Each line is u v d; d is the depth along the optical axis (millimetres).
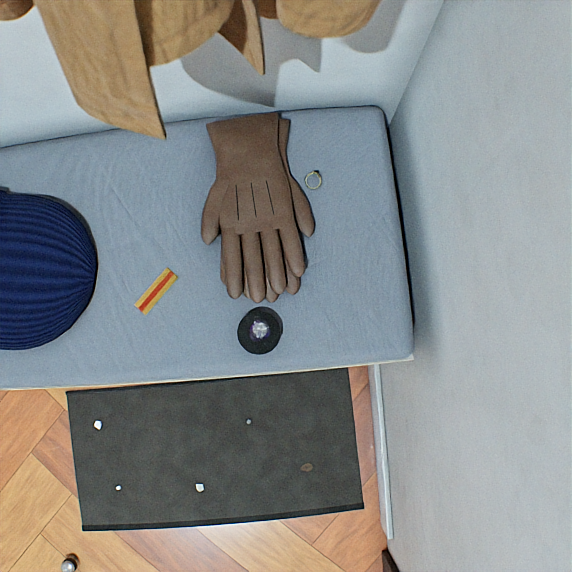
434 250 544
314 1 204
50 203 564
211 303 566
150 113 267
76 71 245
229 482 970
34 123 566
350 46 485
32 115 546
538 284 316
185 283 569
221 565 949
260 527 961
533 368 330
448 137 459
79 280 552
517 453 359
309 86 564
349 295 568
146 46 220
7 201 567
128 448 978
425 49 486
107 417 986
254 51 287
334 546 956
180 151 592
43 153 592
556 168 277
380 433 914
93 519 954
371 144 595
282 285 546
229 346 559
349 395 997
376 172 589
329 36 227
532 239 319
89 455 974
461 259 461
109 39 208
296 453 980
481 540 436
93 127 603
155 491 965
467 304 455
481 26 347
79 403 990
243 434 984
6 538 948
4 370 552
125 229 577
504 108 334
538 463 324
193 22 216
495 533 402
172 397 994
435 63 464
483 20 342
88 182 586
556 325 295
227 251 550
